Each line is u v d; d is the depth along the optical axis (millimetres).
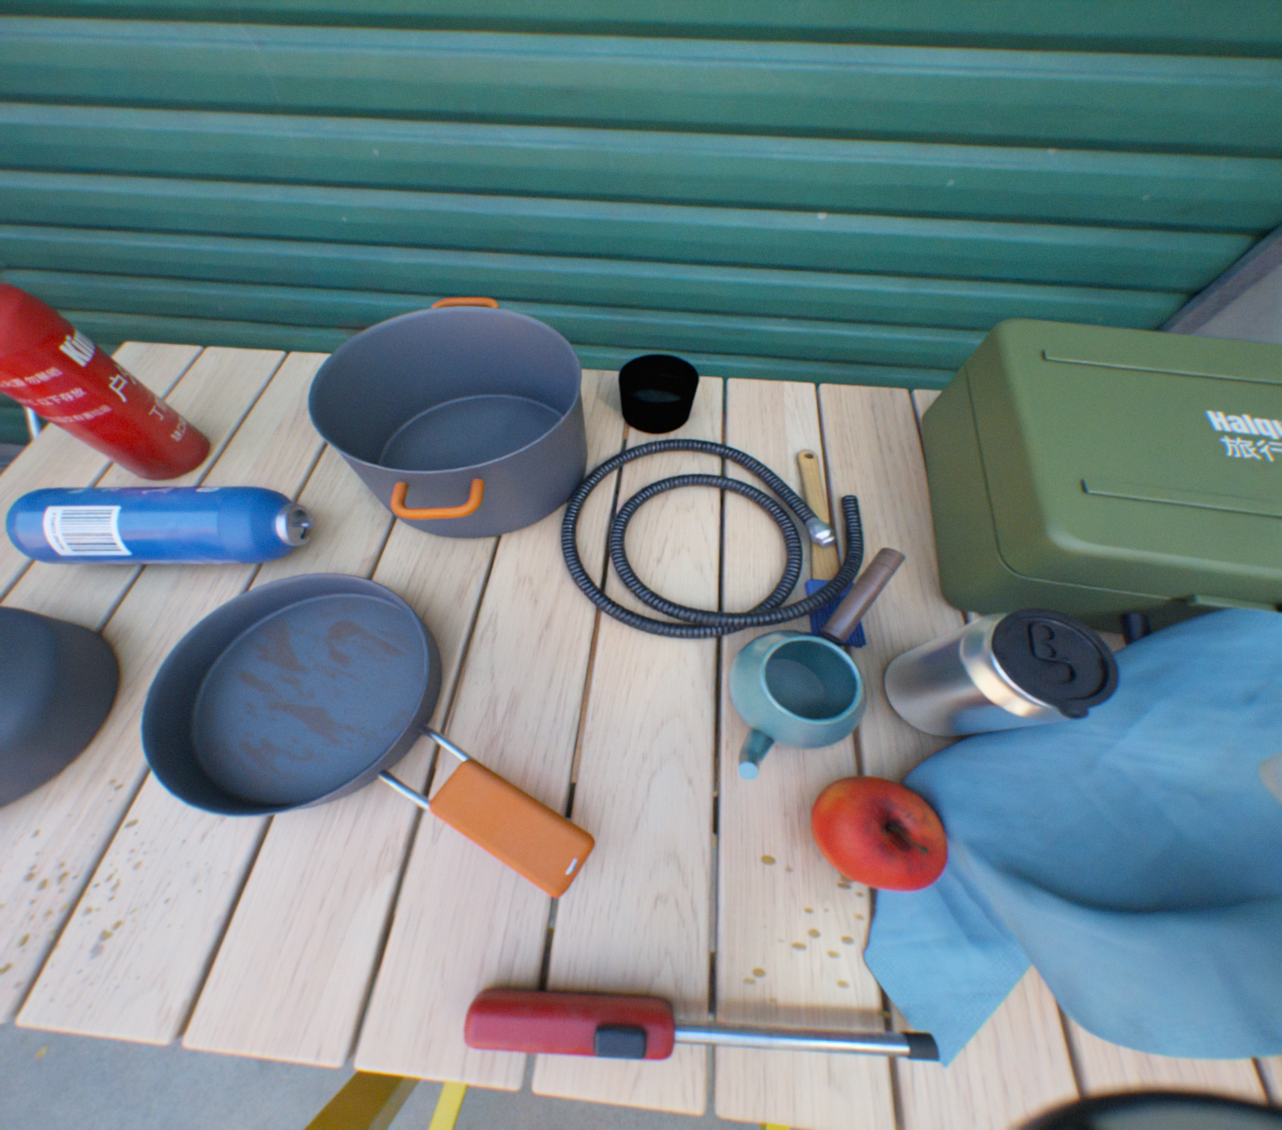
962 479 401
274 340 860
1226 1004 198
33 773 323
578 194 595
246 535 371
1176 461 324
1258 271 573
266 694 362
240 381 532
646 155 549
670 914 300
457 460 472
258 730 350
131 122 577
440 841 319
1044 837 268
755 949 291
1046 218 565
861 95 483
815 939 294
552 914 854
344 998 281
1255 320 581
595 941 293
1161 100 463
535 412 503
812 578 405
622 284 693
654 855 315
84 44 513
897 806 282
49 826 324
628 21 455
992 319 682
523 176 581
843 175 545
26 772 318
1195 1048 200
